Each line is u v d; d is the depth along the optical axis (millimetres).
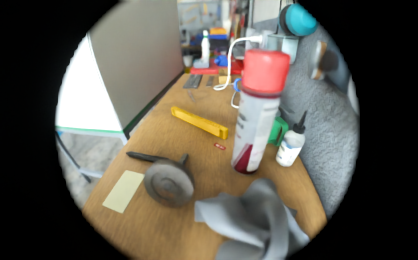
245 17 873
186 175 209
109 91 563
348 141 189
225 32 1838
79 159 1458
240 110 220
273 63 154
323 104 258
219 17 3447
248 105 199
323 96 257
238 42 1411
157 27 933
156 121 470
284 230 156
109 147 1640
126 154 344
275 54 151
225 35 1857
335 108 224
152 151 353
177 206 230
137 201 244
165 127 440
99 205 231
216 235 199
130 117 729
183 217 223
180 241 192
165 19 1047
